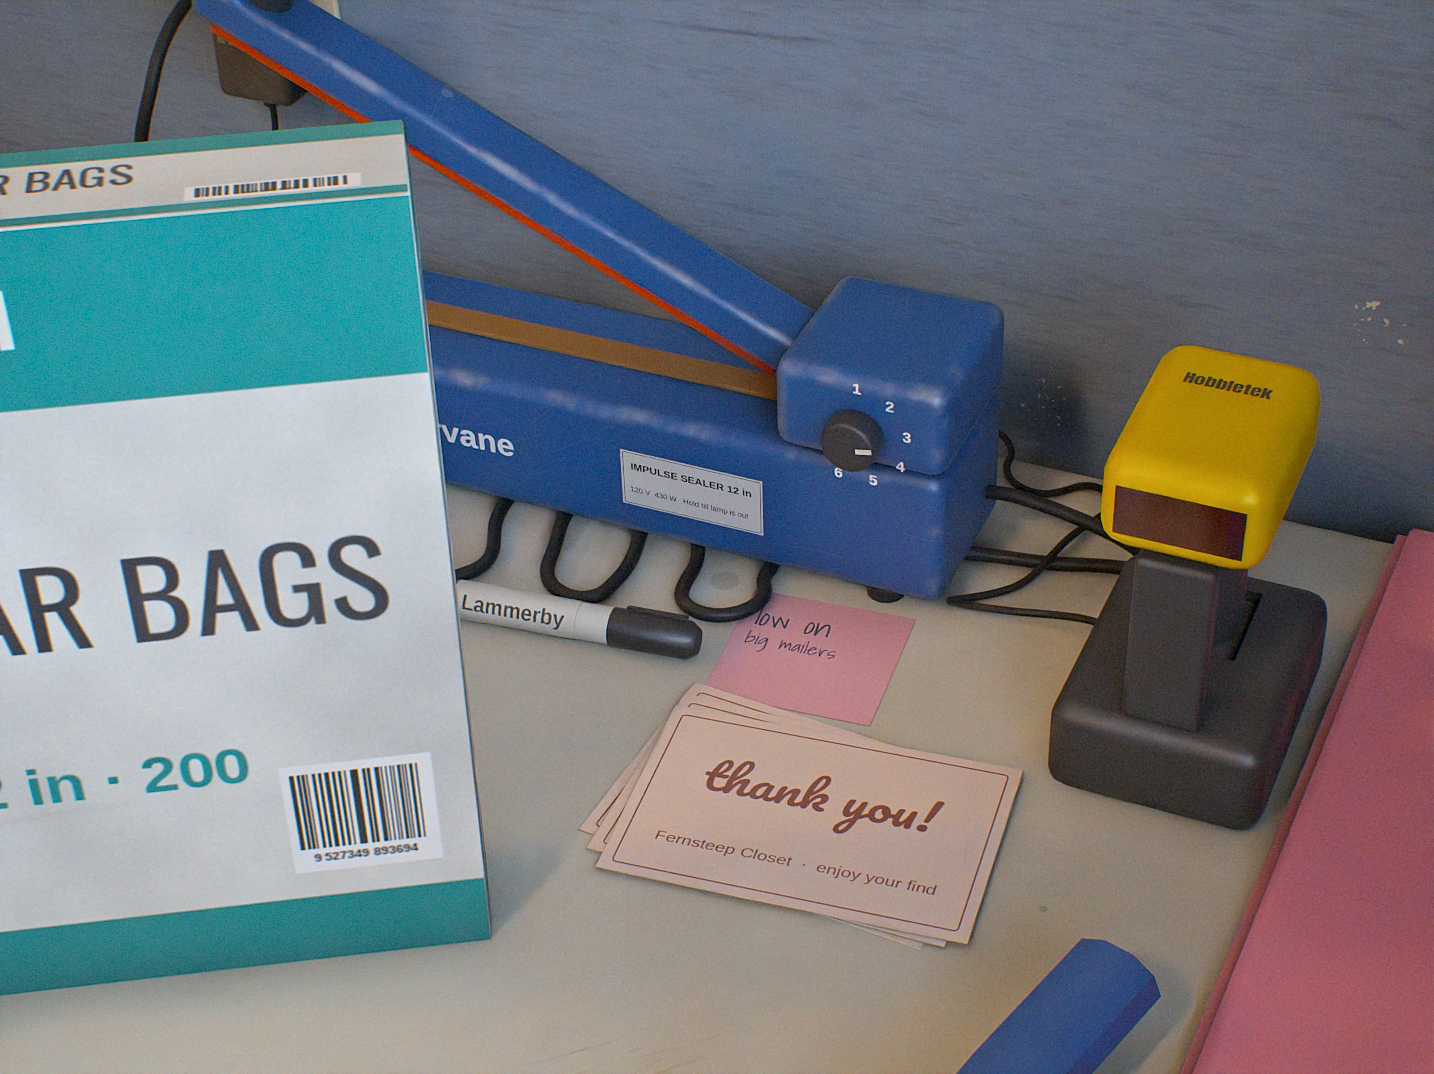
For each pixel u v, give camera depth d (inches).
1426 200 44.19
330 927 38.78
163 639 35.14
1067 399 49.59
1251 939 38.34
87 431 33.01
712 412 45.46
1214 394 39.09
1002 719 43.19
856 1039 37.60
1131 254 47.18
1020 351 49.40
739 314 44.57
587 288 52.89
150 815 36.99
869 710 43.43
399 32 51.12
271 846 37.65
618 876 40.43
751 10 47.53
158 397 32.85
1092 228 47.20
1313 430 39.57
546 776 42.34
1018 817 41.27
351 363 32.93
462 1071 37.30
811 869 40.26
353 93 45.23
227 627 35.17
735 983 38.55
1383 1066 36.31
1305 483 48.46
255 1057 37.62
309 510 34.20
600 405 45.83
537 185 44.84
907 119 47.49
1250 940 38.32
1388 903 38.86
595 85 49.92
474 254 53.61
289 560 34.64
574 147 50.97
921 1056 37.31
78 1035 38.05
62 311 31.92
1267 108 44.43
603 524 47.87
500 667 44.61
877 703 43.56
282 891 38.21
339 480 33.98
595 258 45.17
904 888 39.87
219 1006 38.44
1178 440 38.14
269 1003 38.46
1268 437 38.17
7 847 36.98
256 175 32.05
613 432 45.88
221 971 39.01
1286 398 38.98
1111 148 46.11
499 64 50.57
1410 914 38.67
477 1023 38.04
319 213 31.59
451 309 48.27
